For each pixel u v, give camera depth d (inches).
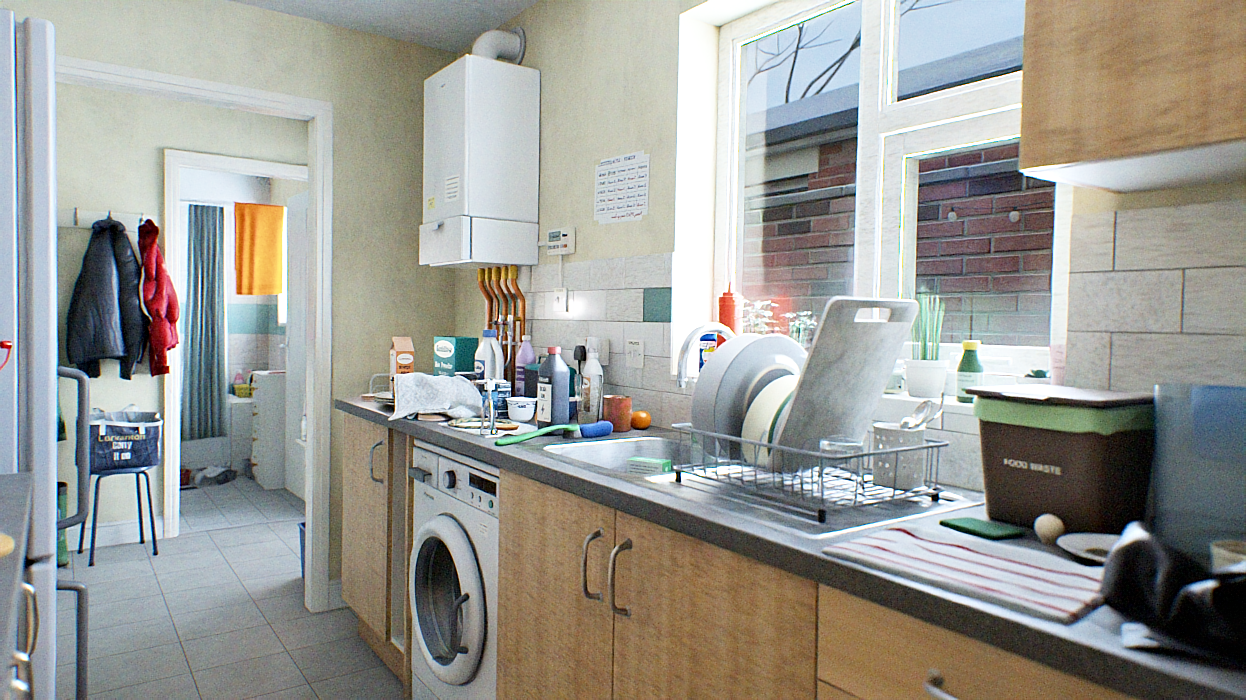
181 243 249.60
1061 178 47.50
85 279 156.02
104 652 113.25
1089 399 45.29
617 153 99.93
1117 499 46.76
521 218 114.38
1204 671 29.37
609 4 101.32
